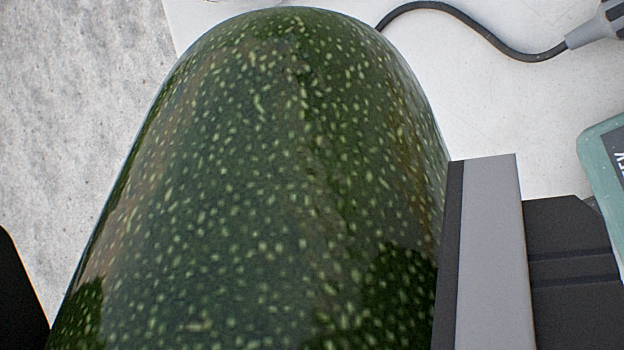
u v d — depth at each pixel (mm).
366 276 78
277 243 79
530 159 417
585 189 400
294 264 78
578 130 401
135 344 76
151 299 78
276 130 87
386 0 465
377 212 83
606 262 61
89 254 91
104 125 1767
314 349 73
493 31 426
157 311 77
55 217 1891
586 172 372
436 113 449
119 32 1724
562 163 407
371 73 95
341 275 78
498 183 69
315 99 90
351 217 82
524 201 73
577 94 401
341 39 96
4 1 1983
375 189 85
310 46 94
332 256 79
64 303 90
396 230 83
